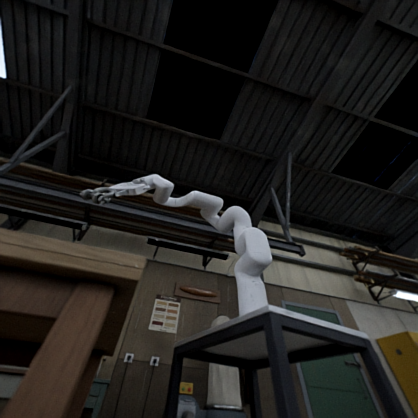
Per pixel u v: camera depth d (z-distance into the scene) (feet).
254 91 13.174
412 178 16.317
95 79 12.882
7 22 11.474
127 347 8.074
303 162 15.742
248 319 1.654
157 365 7.878
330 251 17.326
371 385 9.504
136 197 12.645
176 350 2.317
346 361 10.000
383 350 10.864
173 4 11.094
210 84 13.067
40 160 15.165
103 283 1.451
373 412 8.723
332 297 12.742
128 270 1.438
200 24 11.477
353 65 12.419
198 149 15.197
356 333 1.784
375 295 14.923
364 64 12.392
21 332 2.498
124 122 14.296
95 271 1.370
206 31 11.627
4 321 2.233
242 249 2.913
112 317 1.941
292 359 2.194
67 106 12.420
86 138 14.802
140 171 15.796
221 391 6.628
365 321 12.079
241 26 11.531
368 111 13.750
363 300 14.256
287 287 12.309
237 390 6.784
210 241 12.055
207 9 11.144
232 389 6.695
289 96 13.312
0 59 12.372
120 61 12.382
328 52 12.093
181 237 12.000
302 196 17.206
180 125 14.292
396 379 10.030
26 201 10.702
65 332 1.188
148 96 13.363
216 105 13.617
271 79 12.824
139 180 3.200
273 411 7.834
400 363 10.064
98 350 2.882
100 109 13.339
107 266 1.418
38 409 0.952
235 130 14.517
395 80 12.863
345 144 15.001
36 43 11.957
